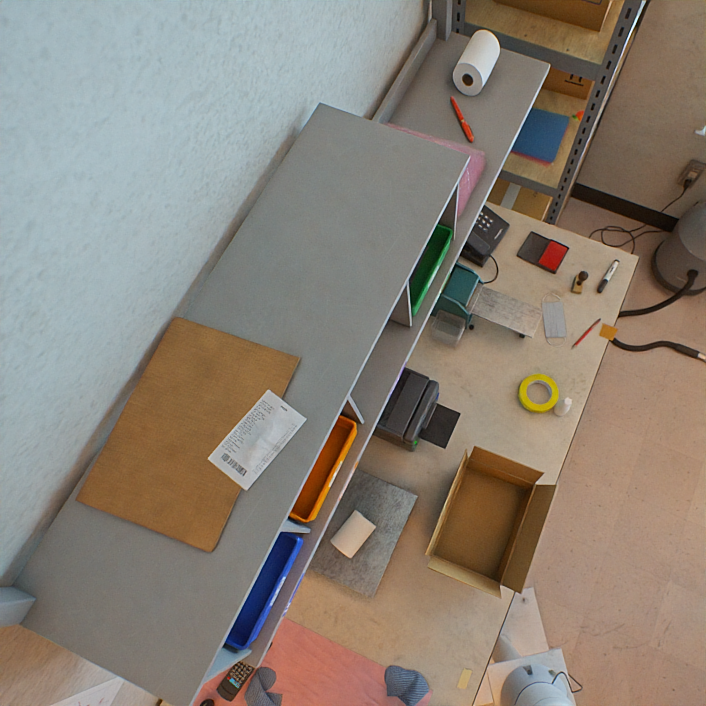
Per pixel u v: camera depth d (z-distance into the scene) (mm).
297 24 718
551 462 1385
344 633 1267
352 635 1266
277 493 639
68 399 600
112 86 497
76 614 600
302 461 650
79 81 466
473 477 1368
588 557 2175
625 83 2019
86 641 592
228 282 723
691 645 2074
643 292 2528
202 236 707
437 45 1125
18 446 561
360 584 1256
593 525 2212
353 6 831
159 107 556
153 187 592
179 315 730
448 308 1404
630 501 2240
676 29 1775
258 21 645
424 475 1377
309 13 733
